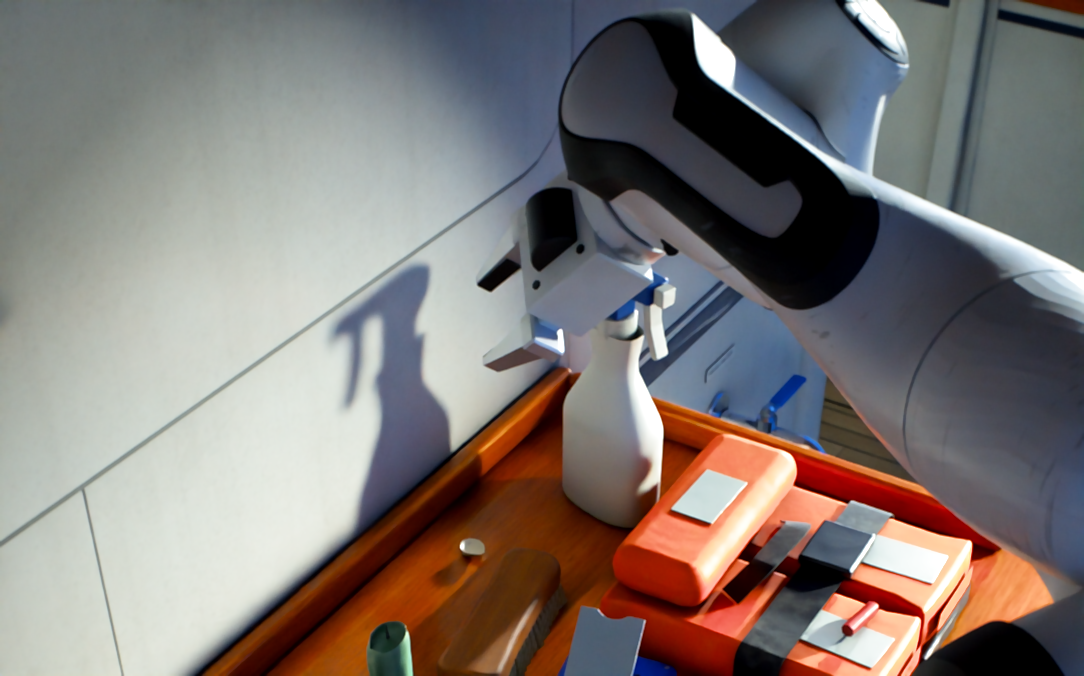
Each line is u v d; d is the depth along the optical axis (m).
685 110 0.807
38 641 1.176
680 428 1.658
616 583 1.419
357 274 1.346
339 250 1.314
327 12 1.201
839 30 0.905
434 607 1.476
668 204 0.805
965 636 0.658
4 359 1.047
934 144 3.087
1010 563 1.552
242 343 1.248
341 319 1.359
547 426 1.689
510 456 1.649
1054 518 0.646
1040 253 0.722
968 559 1.479
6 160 0.994
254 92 1.163
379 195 1.335
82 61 1.018
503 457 1.642
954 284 0.706
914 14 2.972
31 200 1.022
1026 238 3.107
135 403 1.168
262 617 1.410
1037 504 0.649
